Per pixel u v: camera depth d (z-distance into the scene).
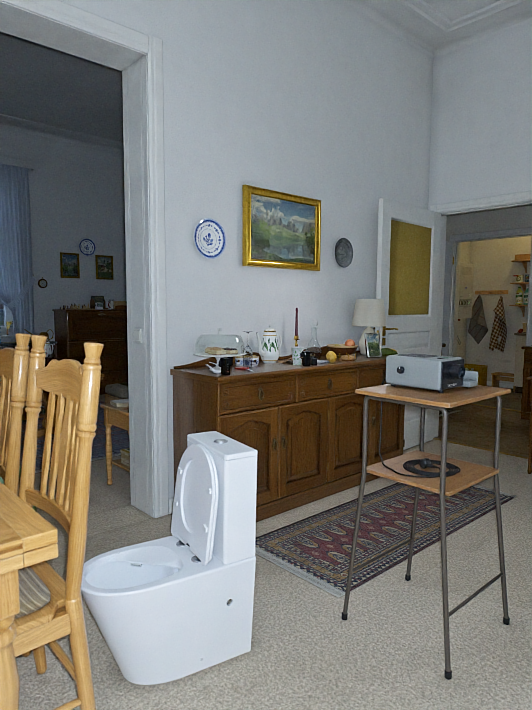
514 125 4.149
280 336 3.455
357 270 4.128
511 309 7.876
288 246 3.559
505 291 7.910
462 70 4.431
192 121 3.013
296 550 2.631
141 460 3.100
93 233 7.386
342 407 3.437
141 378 3.039
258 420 2.930
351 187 4.002
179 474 1.933
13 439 1.745
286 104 3.490
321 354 3.872
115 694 1.660
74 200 7.171
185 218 3.031
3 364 1.963
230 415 2.797
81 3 2.543
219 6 3.076
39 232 6.895
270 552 2.608
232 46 3.160
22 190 6.667
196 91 3.015
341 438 3.442
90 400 1.339
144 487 3.093
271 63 3.375
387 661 1.822
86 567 1.728
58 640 1.925
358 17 3.907
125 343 7.344
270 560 2.530
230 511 1.732
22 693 1.662
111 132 6.807
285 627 2.011
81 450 1.346
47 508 1.576
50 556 1.103
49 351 5.592
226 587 1.758
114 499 3.321
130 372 3.133
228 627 1.798
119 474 3.810
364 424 1.957
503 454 4.387
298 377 3.121
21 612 1.303
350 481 3.544
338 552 2.612
